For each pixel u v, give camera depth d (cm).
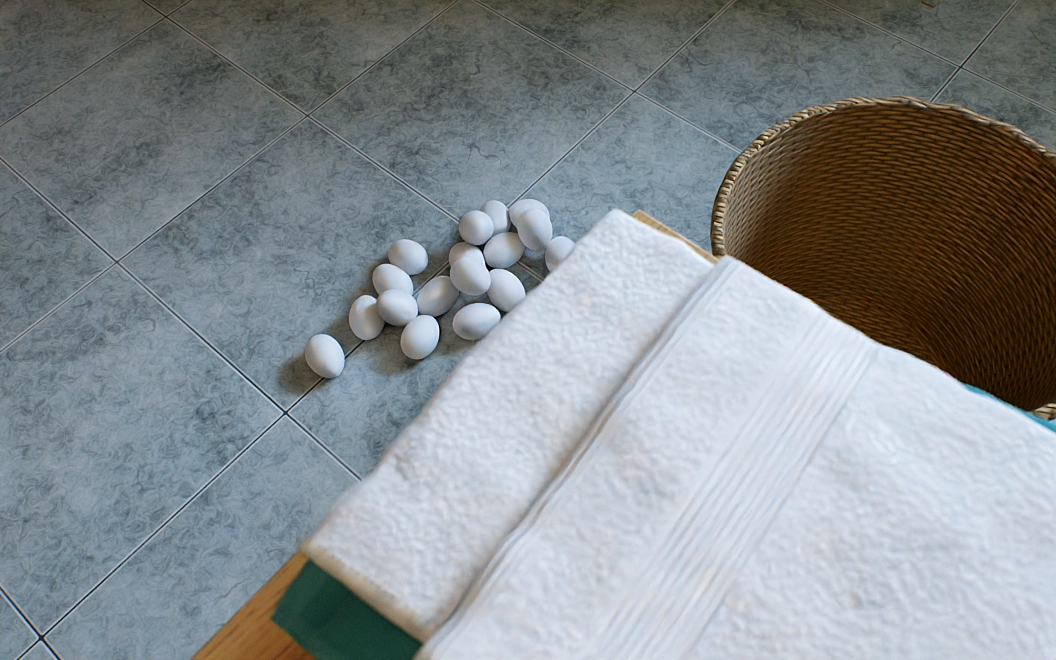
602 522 38.1
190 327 114.8
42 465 105.6
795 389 40.9
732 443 39.6
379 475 41.0
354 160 128.4
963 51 135.3
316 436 106.3
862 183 98.4
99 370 112.0
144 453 105.9
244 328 114.4
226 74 138.5
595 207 122.5
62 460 105.8
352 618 41.1
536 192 124.2
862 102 90.1
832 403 40.5
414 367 110.6
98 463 105.5
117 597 97.2
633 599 36.3
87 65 140.6
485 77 136.1
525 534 38.0
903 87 132.0
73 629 95.6
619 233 47.6
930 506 37.5
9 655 94.5
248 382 110.4
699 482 38.7
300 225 122.7
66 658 94.1
